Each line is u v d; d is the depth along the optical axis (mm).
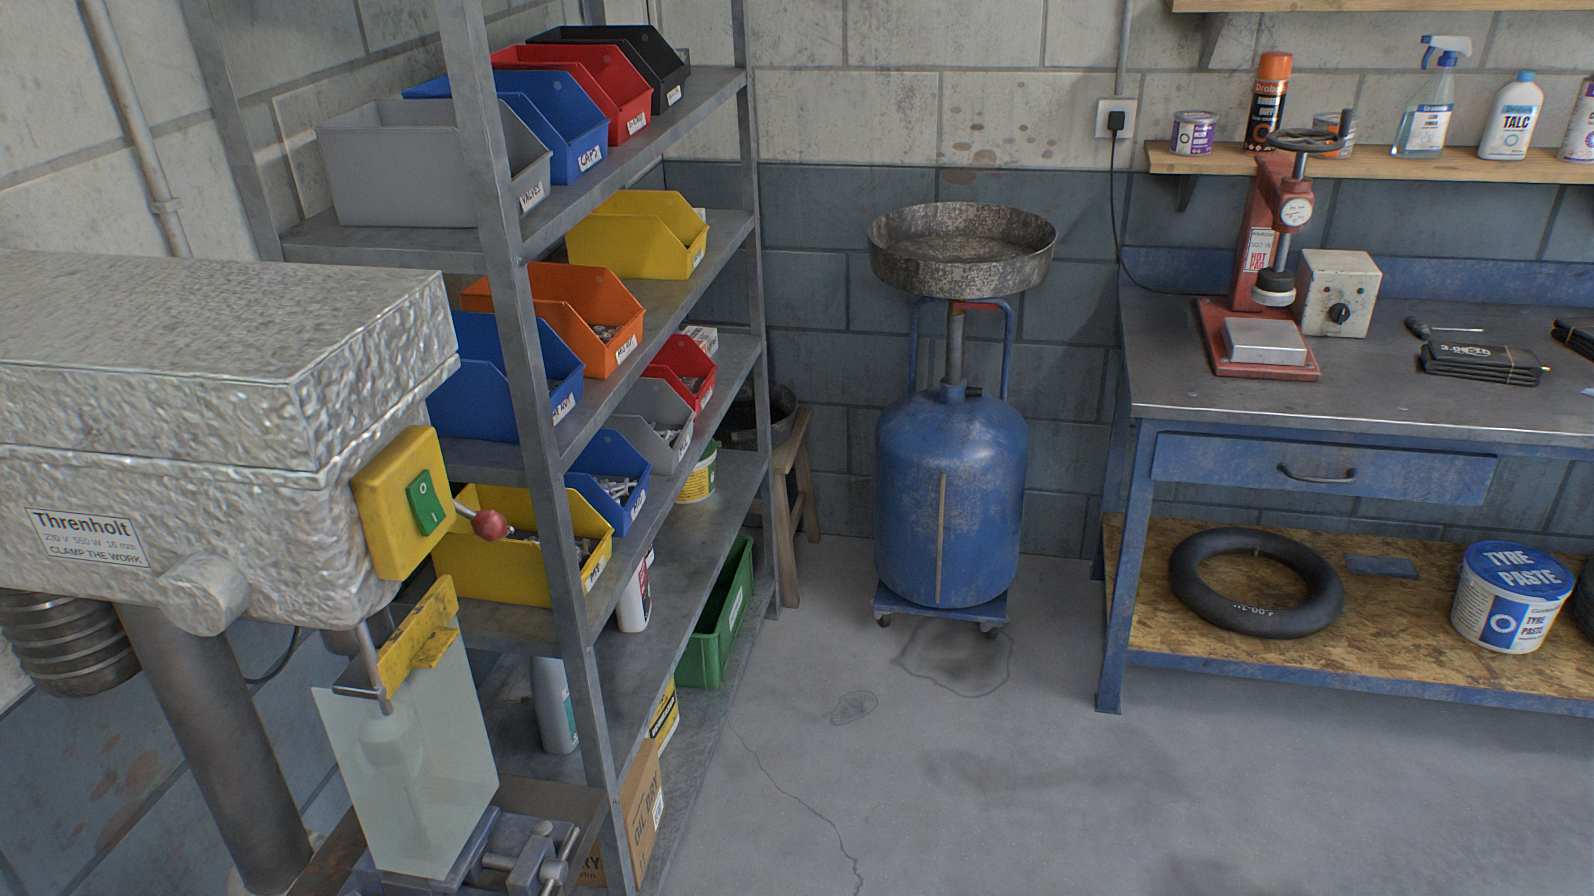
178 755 1228
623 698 1877
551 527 1405
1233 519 2833
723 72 2106
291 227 1327
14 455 762
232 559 790
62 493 794
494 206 1179
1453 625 2408
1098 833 2189
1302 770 2315
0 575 862
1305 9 2014
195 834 1265
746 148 2229
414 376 811
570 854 1112
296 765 1439
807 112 2524
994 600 2697
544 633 1548
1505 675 2267
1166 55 2292
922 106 2459
